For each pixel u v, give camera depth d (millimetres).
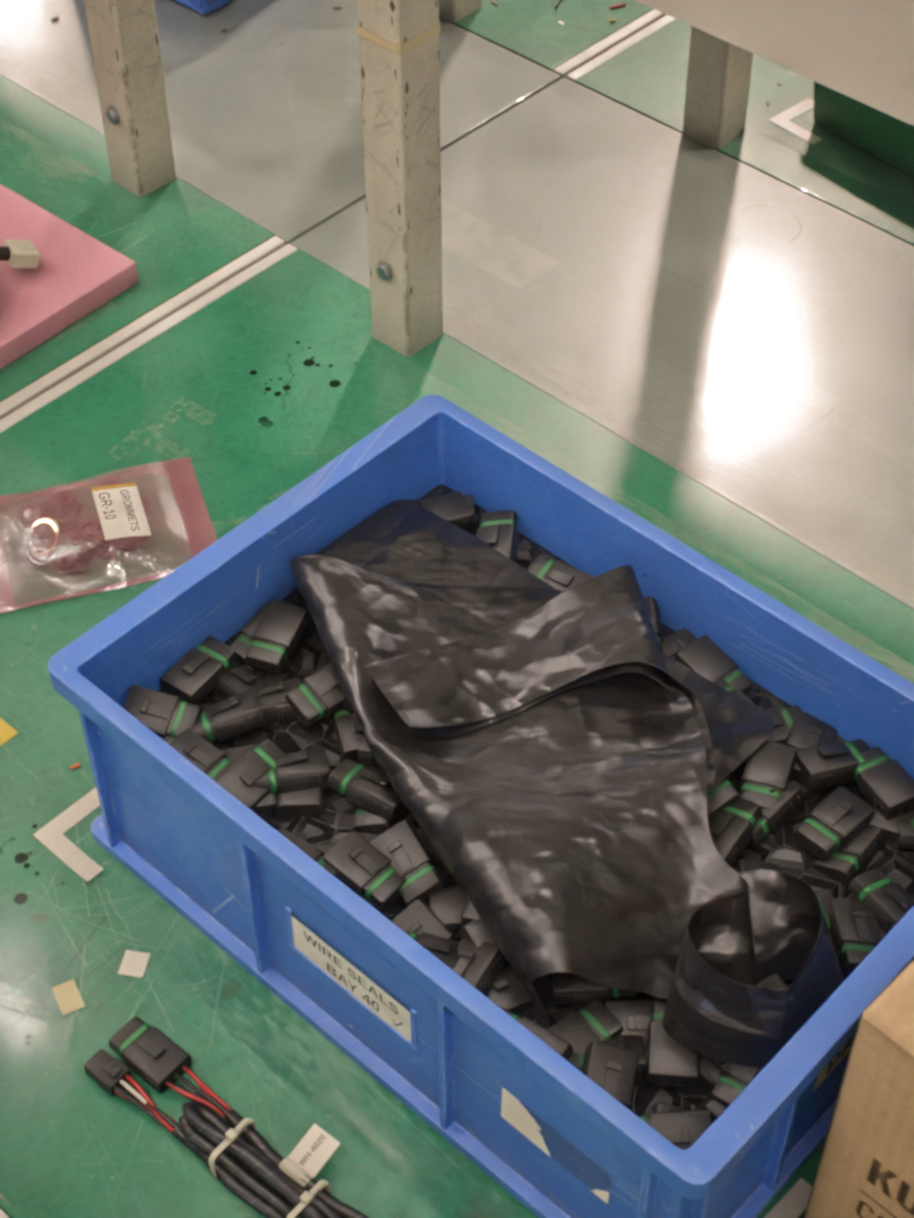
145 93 1515
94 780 1068
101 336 1449
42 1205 974
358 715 1032
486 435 1146
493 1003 882
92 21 1477
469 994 885
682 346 1439
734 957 925
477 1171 986
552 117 1650
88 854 1123
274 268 1505
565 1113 889
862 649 1231
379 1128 1003
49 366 1425
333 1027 1029
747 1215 955
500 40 1735
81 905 1099
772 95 1672
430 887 980
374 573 1104
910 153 1570
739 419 1383
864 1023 800
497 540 1143
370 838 1006
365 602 1080
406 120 1287
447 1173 986
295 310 1469
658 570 1098
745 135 1629
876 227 1542
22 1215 970
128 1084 1013
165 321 1460
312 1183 966
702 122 1611
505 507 1171
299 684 1081
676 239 1530
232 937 1067
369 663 1051
